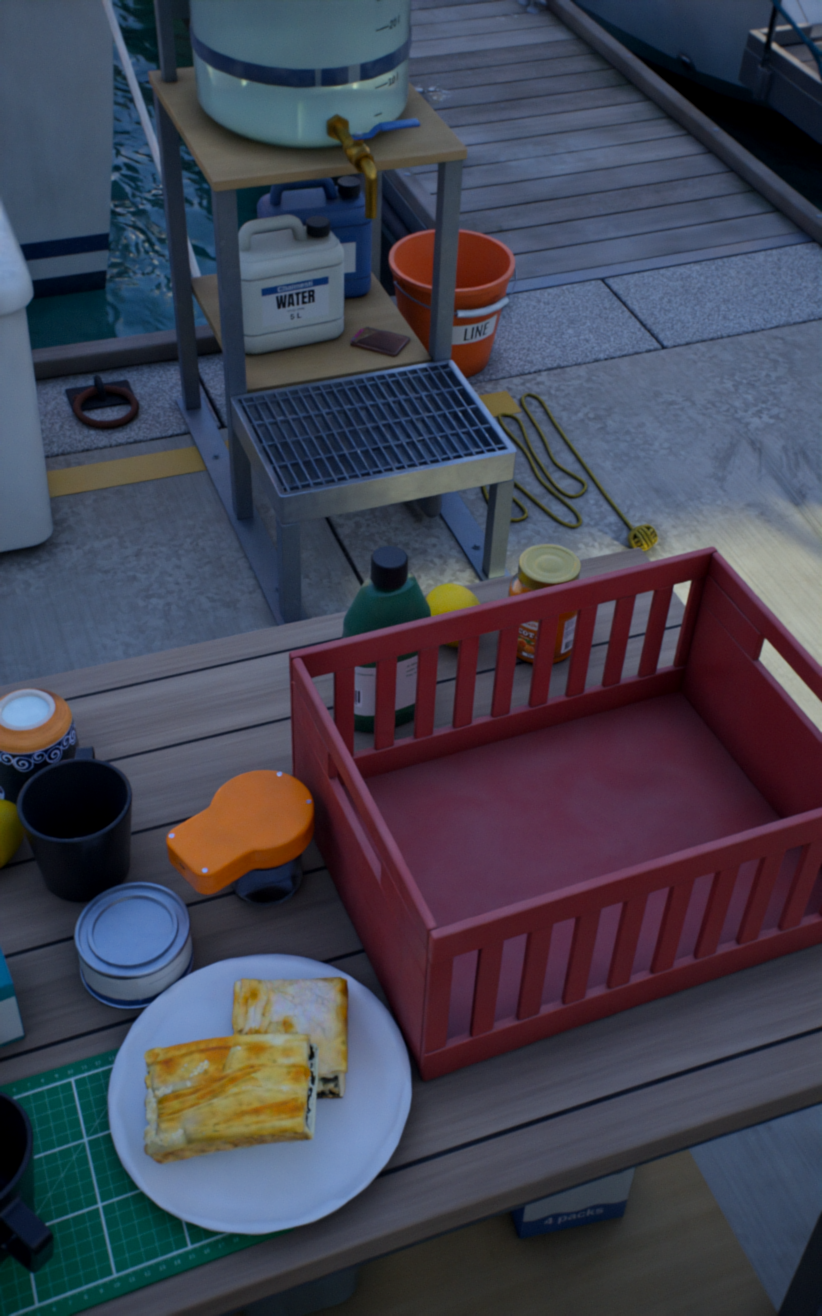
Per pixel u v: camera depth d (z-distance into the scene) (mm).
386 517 2967
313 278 2777
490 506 2730
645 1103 1089
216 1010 1122
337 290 2818
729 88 5488
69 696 1379
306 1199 1016
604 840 1261
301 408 2796
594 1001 1112
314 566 2844
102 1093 1077
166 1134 1015
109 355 3305
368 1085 1080
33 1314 965
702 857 1037
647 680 1371
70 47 3990
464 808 1282
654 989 1137
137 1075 1080
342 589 2796
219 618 2722
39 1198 1020
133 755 1326
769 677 1251
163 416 3204
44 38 3945
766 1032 1138
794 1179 1952
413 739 1297
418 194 3925
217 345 3386
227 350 2671
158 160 3659
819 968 1183
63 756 1253
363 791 1064
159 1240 1001
